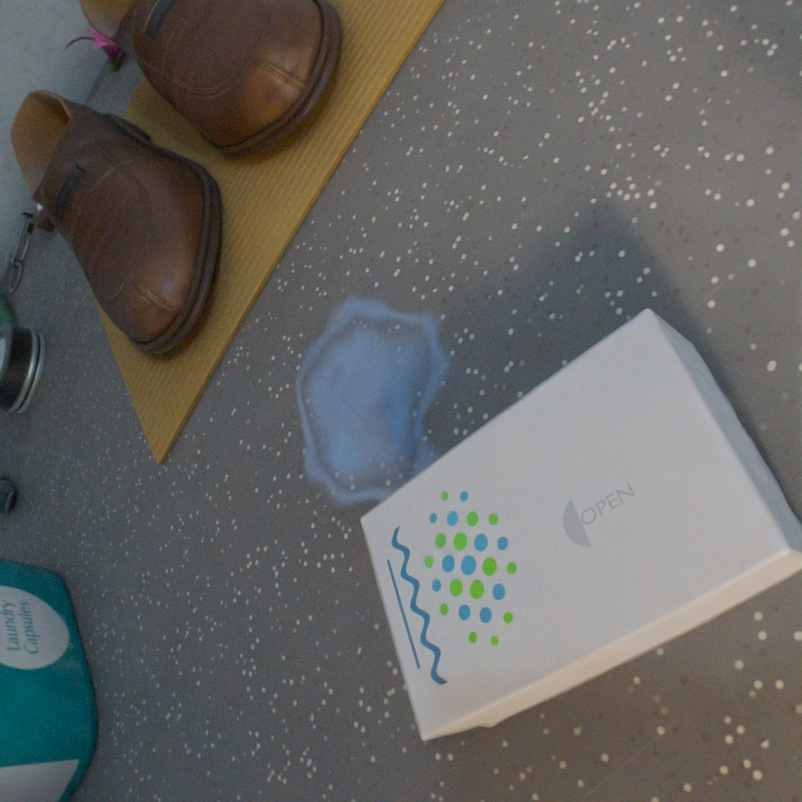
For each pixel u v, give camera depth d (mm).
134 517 365
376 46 315
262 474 295
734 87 190
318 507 266
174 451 351
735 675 153
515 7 262
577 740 175
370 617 235
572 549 155
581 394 165
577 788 171
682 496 141
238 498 303
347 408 268
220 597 295
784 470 158
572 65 234
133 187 370
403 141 287
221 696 279
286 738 248
